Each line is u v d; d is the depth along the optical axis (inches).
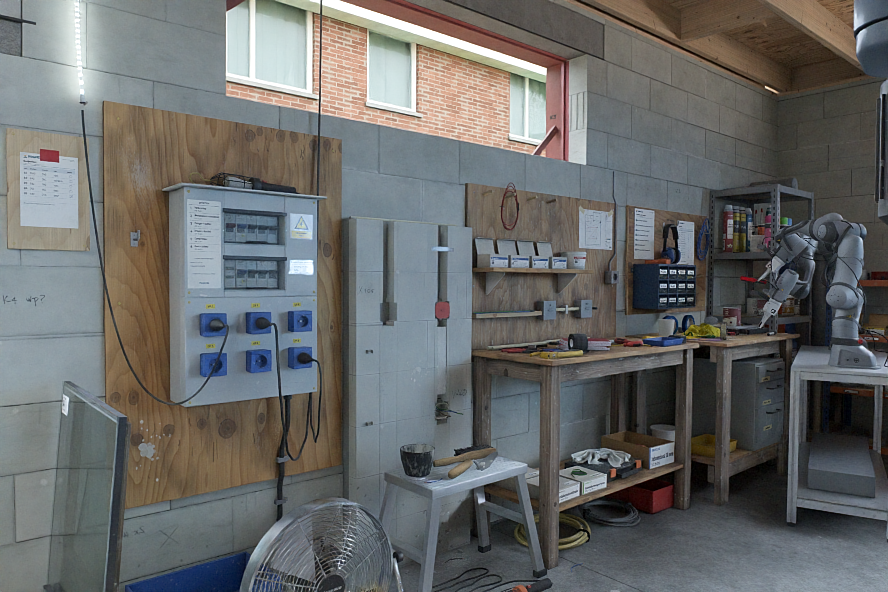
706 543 113.18
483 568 102.72
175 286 79.97
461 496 111.36
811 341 186.32
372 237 98.02
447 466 97.44
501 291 120.97
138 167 79.18
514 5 122.32
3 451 71.38
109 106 76.85
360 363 97.22
